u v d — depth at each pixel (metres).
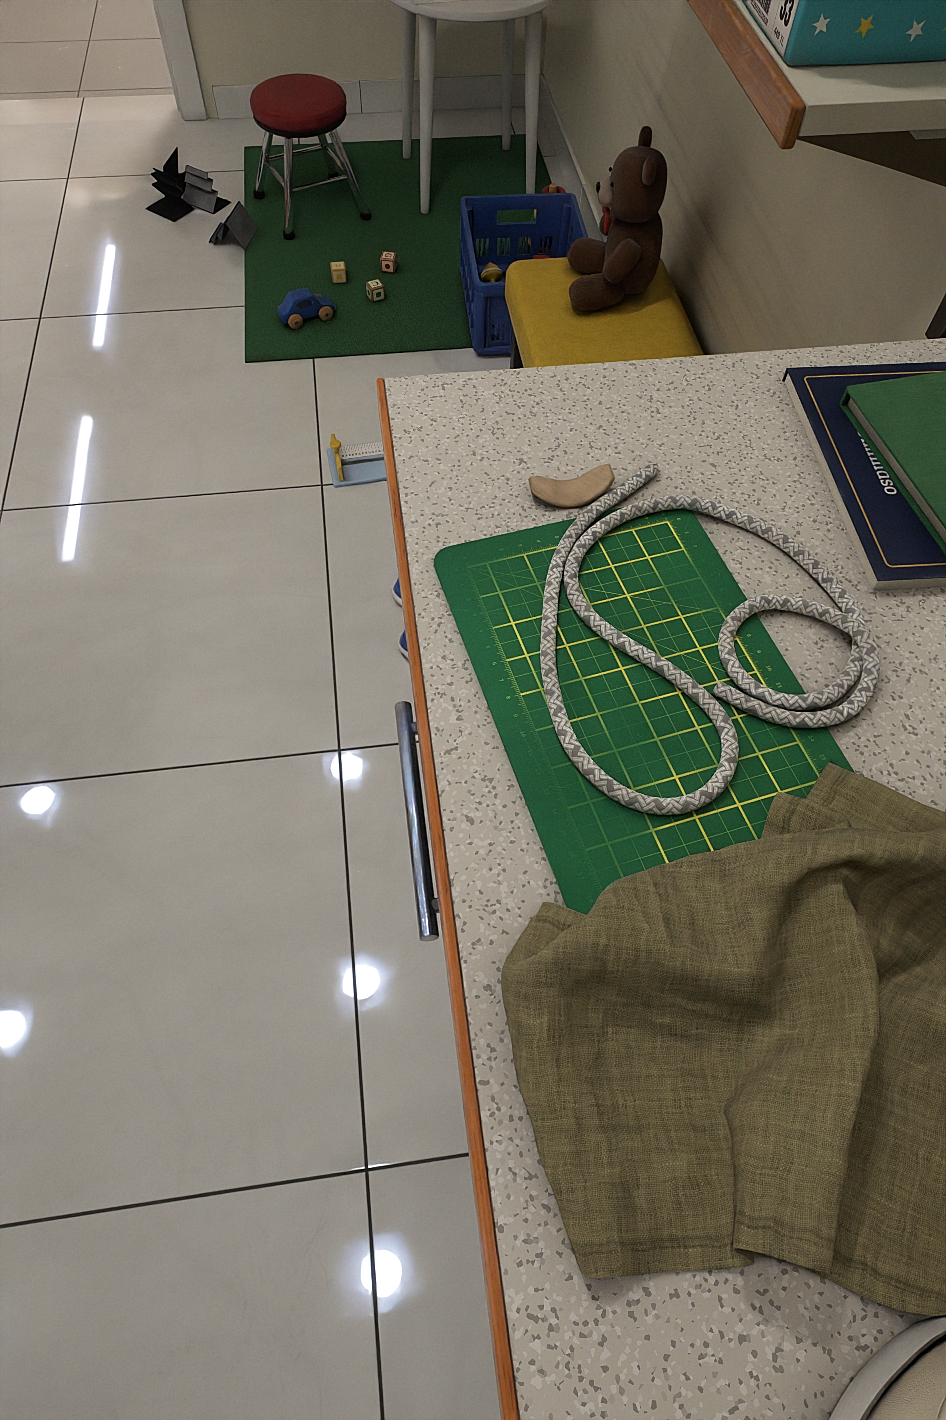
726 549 0.585
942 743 0.508
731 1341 0.355
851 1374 0.351
